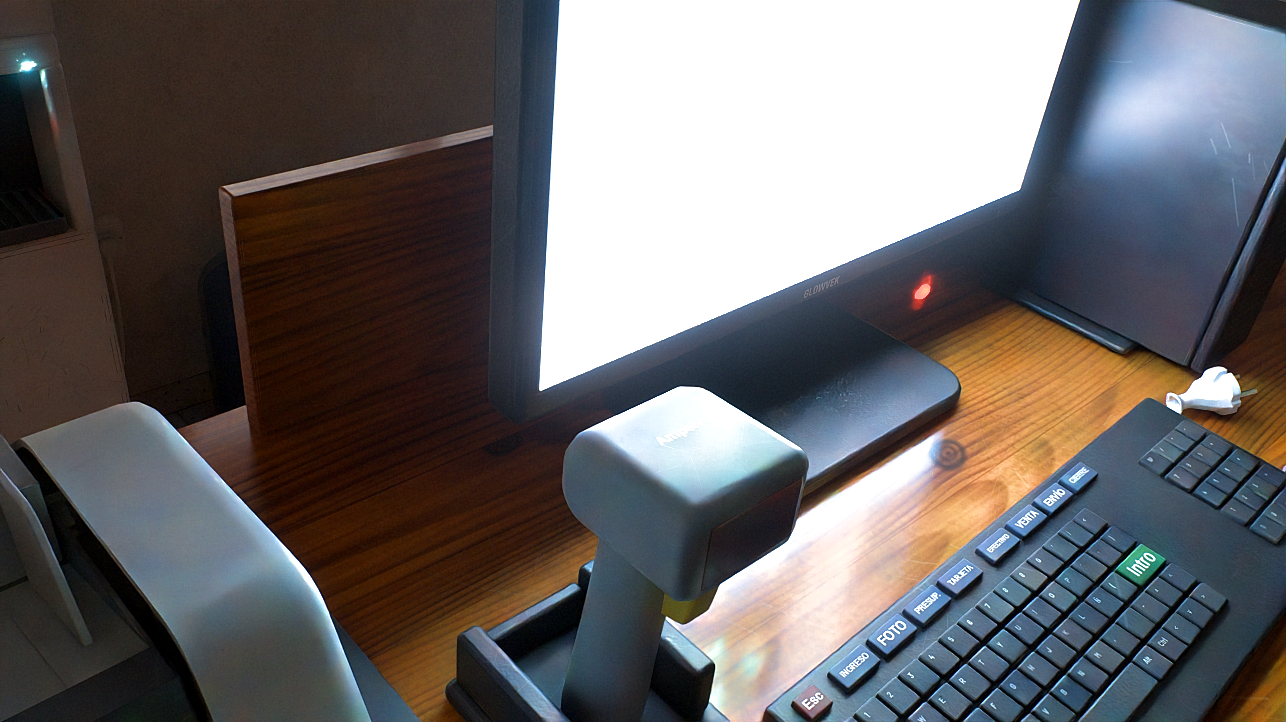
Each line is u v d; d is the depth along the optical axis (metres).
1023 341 0.904
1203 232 0.832
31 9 1.391
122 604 0.351
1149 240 0.864
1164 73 0.817
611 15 0.498
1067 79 0.873
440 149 0.702
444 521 0.662
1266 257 0.830
